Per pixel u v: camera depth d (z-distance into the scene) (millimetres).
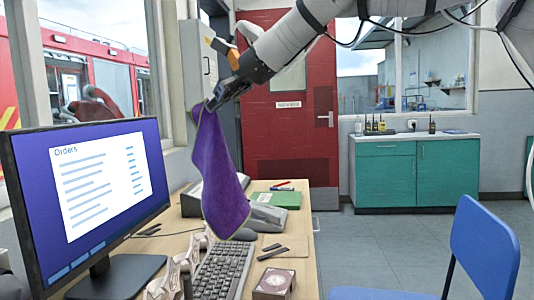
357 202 3122
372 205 3111
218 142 672
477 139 2920
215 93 638
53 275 584
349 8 559
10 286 209
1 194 804
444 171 2993
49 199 592
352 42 557
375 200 3101
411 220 2992
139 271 843
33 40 921
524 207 3164
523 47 485
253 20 3127
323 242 2630
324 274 2142
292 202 1341
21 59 911
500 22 498
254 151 3312
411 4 499
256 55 592
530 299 1761
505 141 3317
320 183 3312
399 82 3432
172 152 1685
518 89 3231
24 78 919
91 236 691
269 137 3281
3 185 831
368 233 2757
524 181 3354
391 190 3071
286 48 576
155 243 1044
